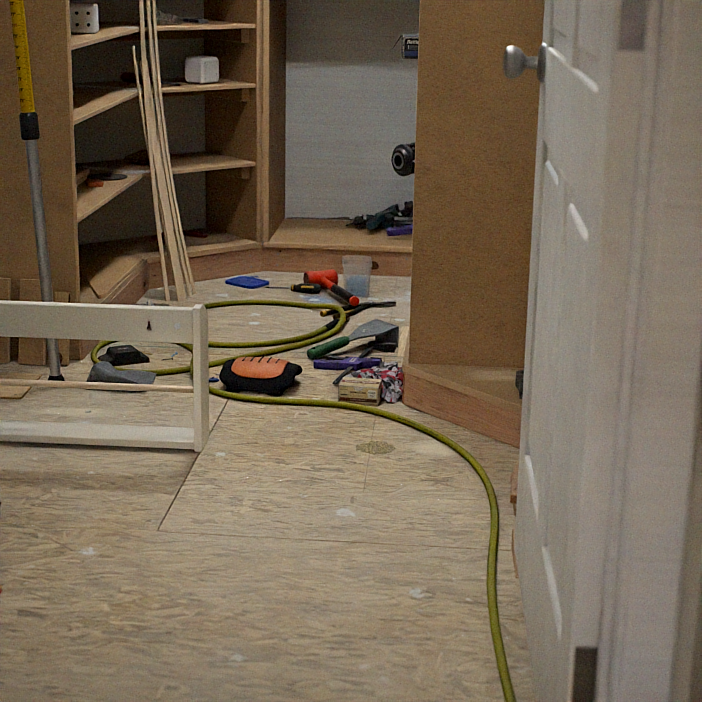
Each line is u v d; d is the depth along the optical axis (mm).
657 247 1437
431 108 3348
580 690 1731
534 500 2304
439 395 3447
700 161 1408
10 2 3342
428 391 3475
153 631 2381
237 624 2411
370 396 3536
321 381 3732
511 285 3451
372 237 5001
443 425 3414
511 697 2165
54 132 3698
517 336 3486
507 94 3324
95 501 2919
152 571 2604
